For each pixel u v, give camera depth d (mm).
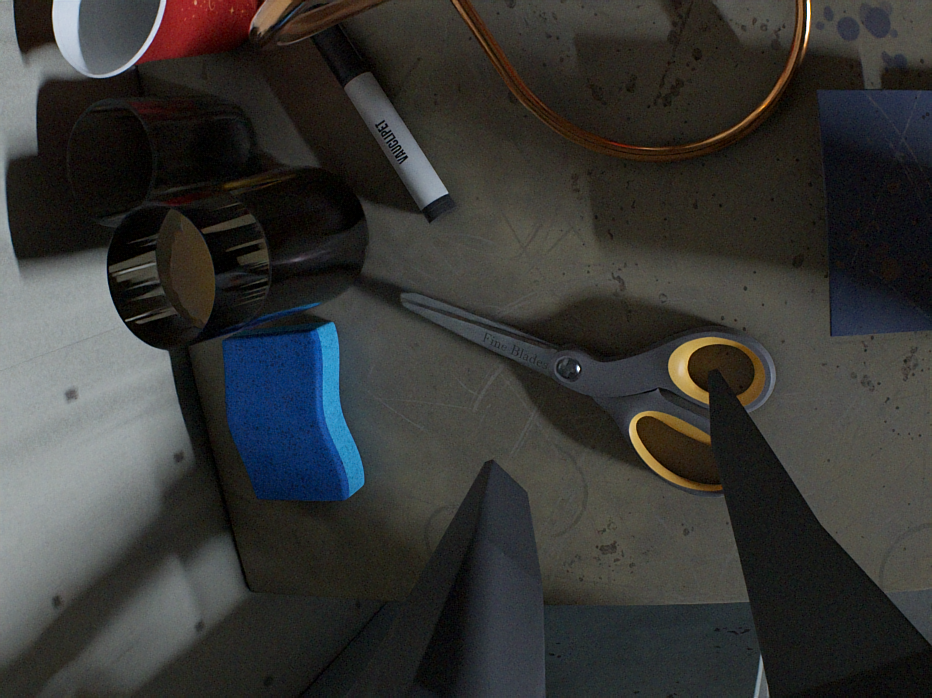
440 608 117
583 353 446
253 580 581
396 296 488
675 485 444
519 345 456
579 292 451
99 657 450
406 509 521
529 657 129
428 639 113
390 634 119
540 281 457
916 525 414
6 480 406
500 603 127
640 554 475
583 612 687
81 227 470
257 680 585
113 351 491
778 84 378
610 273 442
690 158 407
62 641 426
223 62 489
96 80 482
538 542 495
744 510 97
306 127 481
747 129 392
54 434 442
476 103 444
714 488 440
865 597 77
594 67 418
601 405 448
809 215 399
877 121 355
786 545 89
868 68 370
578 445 472
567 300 454
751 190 406
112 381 489
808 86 383
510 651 126
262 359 497
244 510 567
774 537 91
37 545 421
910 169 357
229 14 438
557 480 481
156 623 499
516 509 139
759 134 398
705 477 451
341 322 504
